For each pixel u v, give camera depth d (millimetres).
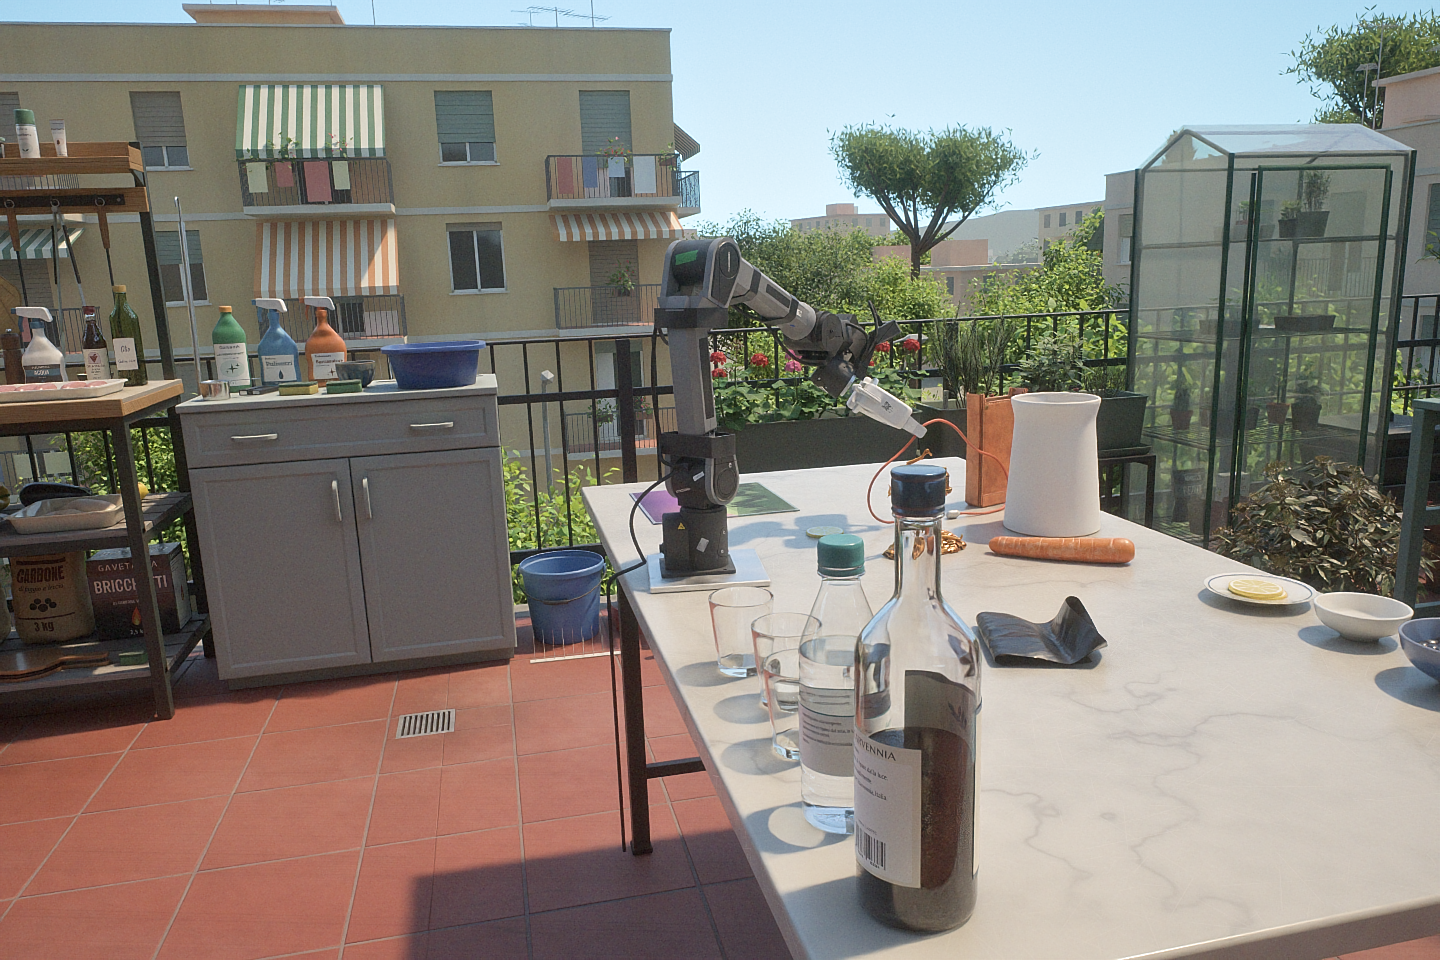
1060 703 944
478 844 2140
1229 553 2973
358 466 2917
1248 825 731
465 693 2924
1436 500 3740
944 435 3476
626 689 2003
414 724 2760
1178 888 662
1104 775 810
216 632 2922
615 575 1370
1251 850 701
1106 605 1203
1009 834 732
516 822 2220
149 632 2765
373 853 2121
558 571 3458
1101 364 3915
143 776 2495
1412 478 2447
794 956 644
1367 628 1033
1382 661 1010
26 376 2885
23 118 2822
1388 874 668
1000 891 666
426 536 3003
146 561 2729
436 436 2952
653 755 2507
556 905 1922
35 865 2122
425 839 2169
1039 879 677
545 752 2545
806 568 1396
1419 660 930
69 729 2781
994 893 664
